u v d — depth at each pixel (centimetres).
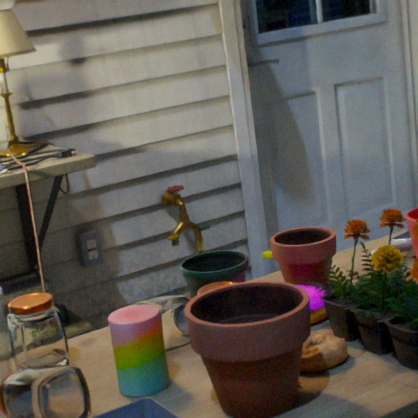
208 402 114.3
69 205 328.5
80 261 333.0
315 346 119.3
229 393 107.7
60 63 319.1
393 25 405.5
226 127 357.5
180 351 131.0
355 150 405.6
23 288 310.1
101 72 326.8
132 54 332.4
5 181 264.2
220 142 356.5
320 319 134.1
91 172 330.7
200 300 113.3
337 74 393.9
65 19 316.7
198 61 345.9
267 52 374.0
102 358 132.3
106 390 121.6
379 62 404.7
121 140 334.6
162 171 344.8
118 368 118.8
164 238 350.7
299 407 110.0
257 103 375.3
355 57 397.5
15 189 317.2
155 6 333.3
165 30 337.1
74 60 321.6
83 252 328.4
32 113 316.3
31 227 320.5
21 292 309.8
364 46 399.1
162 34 336.6
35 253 318.0
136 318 117.2
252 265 372.0
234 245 367.7
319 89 390.3
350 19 392.2
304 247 141.4
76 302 335.6
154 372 118.0
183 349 131.6
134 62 332.9
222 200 361.1
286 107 383.2
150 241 347.8
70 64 320.9
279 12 915.0
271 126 381.1
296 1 949.4
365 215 414.0
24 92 313.3
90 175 330.6
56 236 327.9
